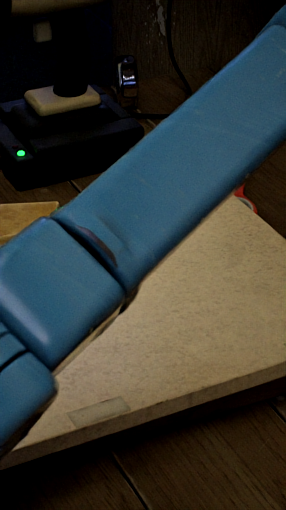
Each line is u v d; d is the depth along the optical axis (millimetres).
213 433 1053
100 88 1569
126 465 1019
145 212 792
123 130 1460
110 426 977
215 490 991
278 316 1093
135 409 982
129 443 1043
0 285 720
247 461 1021
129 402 989
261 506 974
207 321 1088
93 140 1445
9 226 1305
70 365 1034
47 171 1437
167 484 998
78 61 1449
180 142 823
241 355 1043
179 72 1663
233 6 1648
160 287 1137
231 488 993
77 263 749
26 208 1336
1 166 1476
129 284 771
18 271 727
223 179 824
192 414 1060
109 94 1675
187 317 1093
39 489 994
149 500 982
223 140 836
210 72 1738
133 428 1039
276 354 1043
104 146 1456
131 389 1004
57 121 1458
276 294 1124
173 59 1653
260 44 882
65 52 1443
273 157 1505
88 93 1476
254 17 1602
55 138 1443
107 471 1012
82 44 1441
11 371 661
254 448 1035
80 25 1428
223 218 1247
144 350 1051
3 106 1524
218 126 839
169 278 1150
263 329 1076
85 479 1004
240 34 1648
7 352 670
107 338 1067
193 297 1121
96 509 973
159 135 820
